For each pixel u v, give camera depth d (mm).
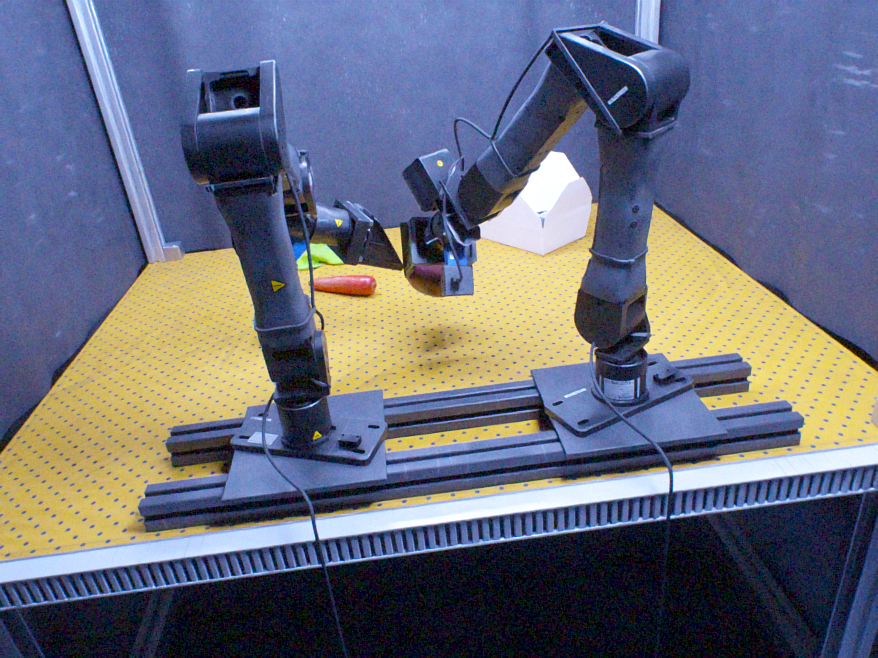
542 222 1468
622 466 783
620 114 637
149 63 1453
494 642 1427
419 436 882
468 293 912
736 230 1256
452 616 1496
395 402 887
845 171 930
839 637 971
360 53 1472
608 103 642
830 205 968
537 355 1036
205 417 976
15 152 1109
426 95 1524
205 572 749
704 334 1040
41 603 750
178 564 741
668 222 1489
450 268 909
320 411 784
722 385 888
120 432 963
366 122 1540
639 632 1412
